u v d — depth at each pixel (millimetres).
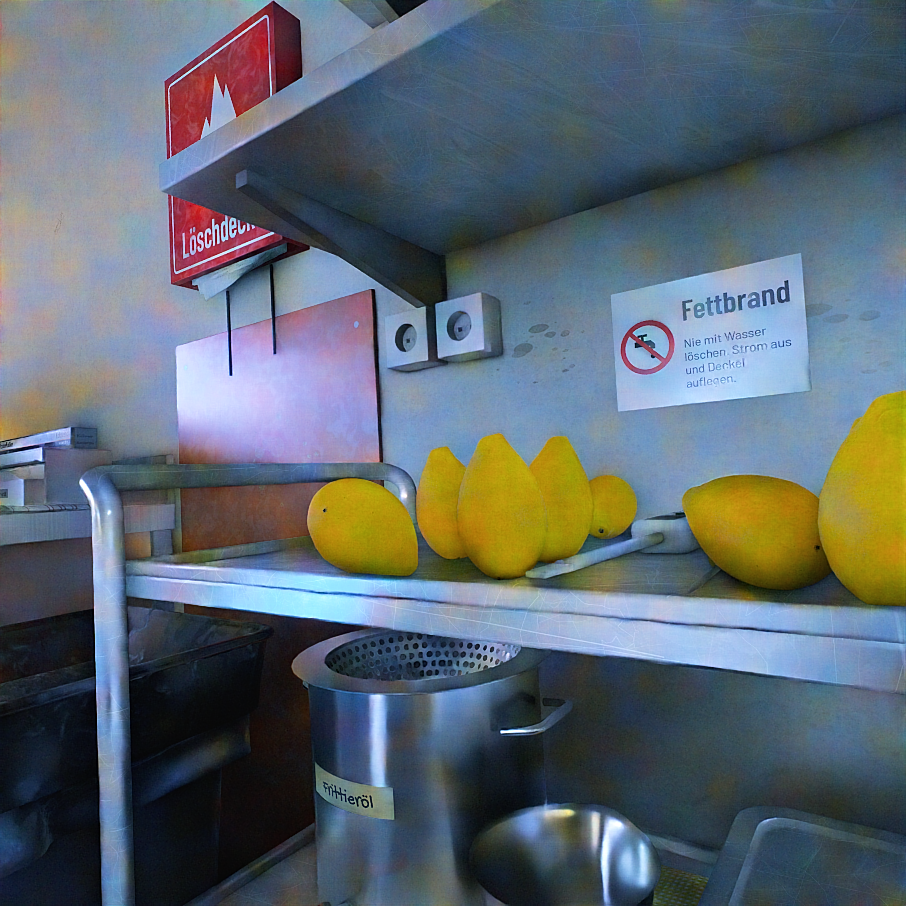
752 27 458
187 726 761
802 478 629
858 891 438
